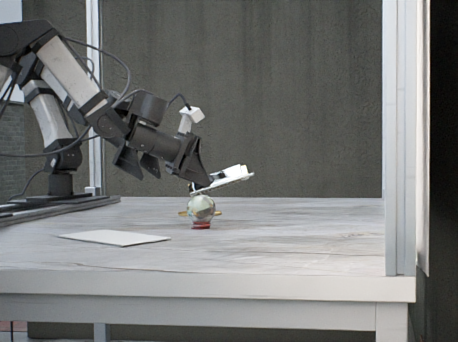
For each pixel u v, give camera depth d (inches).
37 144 129.81
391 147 31.27
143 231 48.91
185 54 126.29
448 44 55.73
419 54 32.98
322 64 124.02
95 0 81.60
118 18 127.14
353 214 61.00
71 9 127.89
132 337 129.37
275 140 125.51
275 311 32.67
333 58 123.78
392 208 31.40
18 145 386.81
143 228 50.74
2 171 369.97
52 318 33.98
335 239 44.37
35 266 34.49
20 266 34.50
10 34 48.64
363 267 33.96
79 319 33.82
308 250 39.64
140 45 127.00
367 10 122.79
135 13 126.79
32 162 130.08
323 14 123.56
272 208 67.27
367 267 33.96
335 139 124.47
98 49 54.51
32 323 131.10
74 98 50.98
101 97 51.26
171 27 126.28
